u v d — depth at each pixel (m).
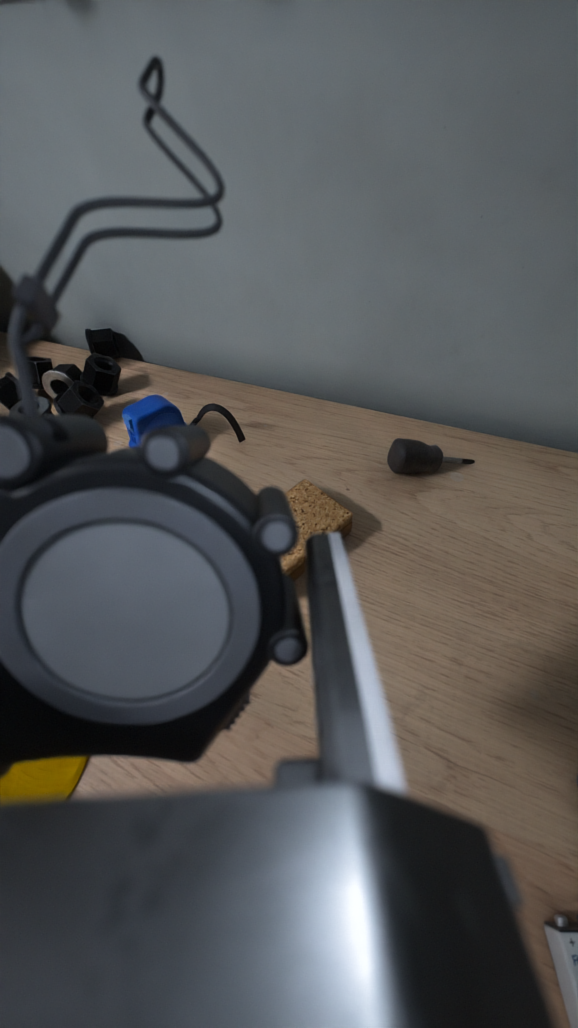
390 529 0.347
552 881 0.202
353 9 0.244
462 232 0.308
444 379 0.408
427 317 0.367
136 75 0.312
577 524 0.341
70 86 0.336
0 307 0.601
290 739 0.248
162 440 0.068
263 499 0.090
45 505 0.068
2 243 0.501
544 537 0.334
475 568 0.319
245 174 0.335
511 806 0.222
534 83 0.238
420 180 0.294
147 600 0.076
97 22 0.296
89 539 0.071
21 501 0.069
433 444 0.413
